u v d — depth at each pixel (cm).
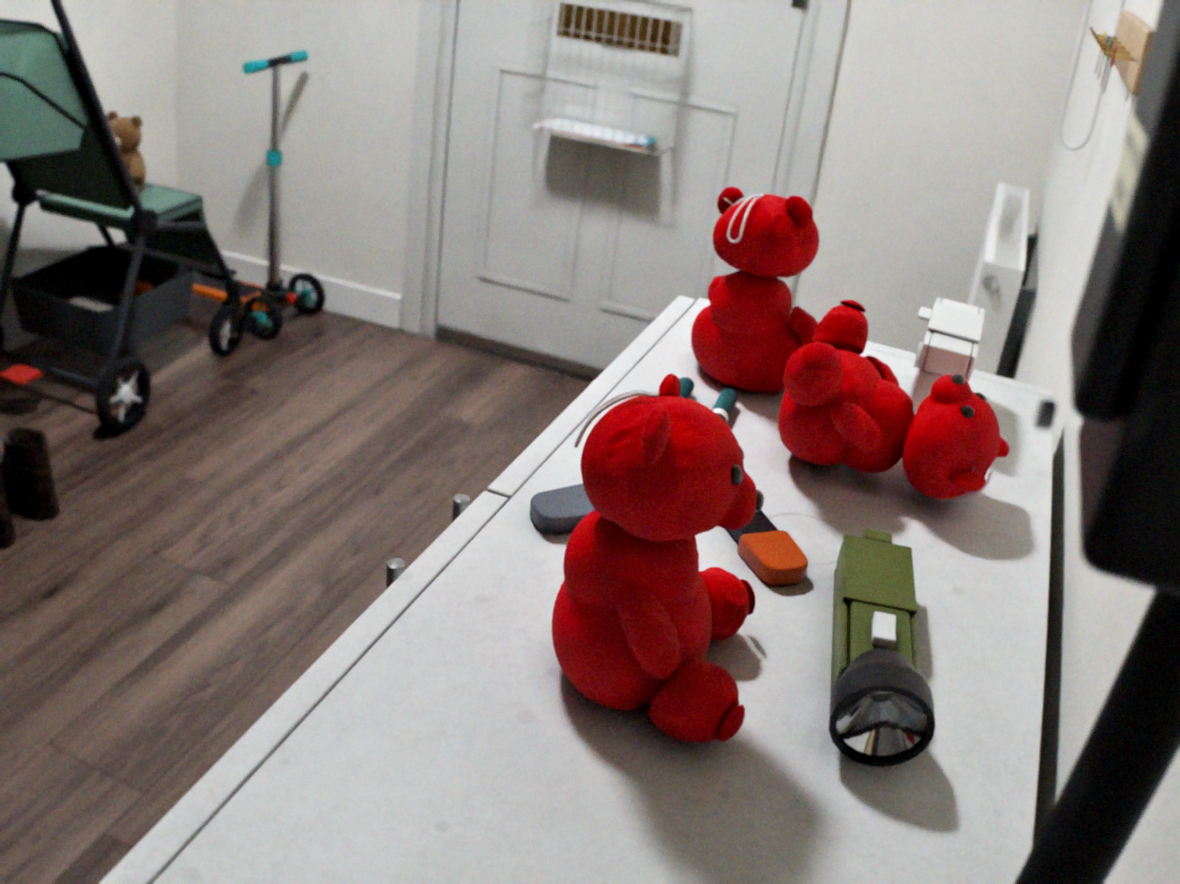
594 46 252.4
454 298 294.4
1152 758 26.7
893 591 61.3
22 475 200.7
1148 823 38.2
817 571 67.6
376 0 266.1
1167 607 25.4
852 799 50.9
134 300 242.5
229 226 311.1
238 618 188.9
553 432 79.6
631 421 50.1
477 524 68.0
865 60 232.1
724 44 241.7
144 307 247.0
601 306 279.5
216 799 46.2
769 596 64.7
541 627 59.7
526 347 292.8
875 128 237.5
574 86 258.2
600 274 276.5
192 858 43.0
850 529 72.4
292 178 296.7
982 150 231.1
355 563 207.7
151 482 222.4
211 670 176.3
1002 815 50.7
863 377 75.3
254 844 44.2
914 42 226.7
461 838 46.2
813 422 74.3
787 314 86.8
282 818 45.7
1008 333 179.5
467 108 270.2
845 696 51.4
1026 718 57.2
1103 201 109.1
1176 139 19.6
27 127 195.6
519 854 45.9
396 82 273.7
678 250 266.5
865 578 62.1
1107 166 112.5
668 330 99.1
